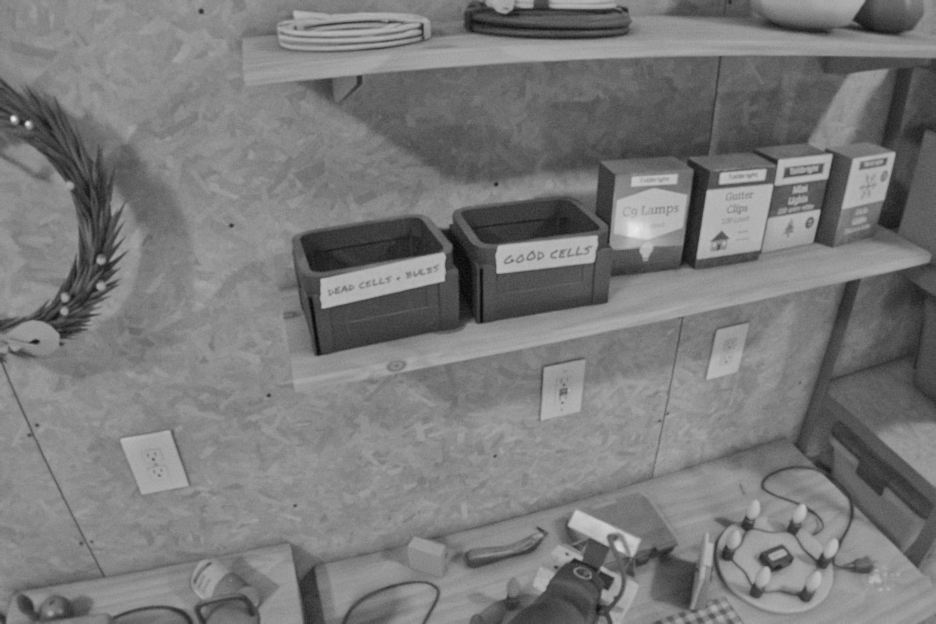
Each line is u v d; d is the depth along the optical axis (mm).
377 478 1279
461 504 1387
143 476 1106
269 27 841
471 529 1432
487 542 1400
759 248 1076
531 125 1026
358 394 1169
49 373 968
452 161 1015
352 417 1189
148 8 781
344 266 973
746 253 1073
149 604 1145
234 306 1017
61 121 752
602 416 1390
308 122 919
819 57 1128
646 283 1023
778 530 1375
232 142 899
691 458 1566
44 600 1133
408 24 718
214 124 879
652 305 965
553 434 1370
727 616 1208
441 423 1260
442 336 902
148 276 950
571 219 1027
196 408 1082
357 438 1216
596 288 952
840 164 1073
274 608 1152
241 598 862
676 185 985
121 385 1018
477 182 1045
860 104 1211
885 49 856
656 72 1046
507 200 1076
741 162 1011
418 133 977
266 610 1147
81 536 1133
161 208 909
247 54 705
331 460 1223
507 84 982
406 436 1250
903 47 865
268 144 916
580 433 1394
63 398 995
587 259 922
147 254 934
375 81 920
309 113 913
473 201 1059
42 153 756
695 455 1565
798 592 1230
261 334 1055
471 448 1316
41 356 951
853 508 1420
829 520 1402
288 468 1201
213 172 910
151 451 1085
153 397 1046
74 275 836
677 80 1064
